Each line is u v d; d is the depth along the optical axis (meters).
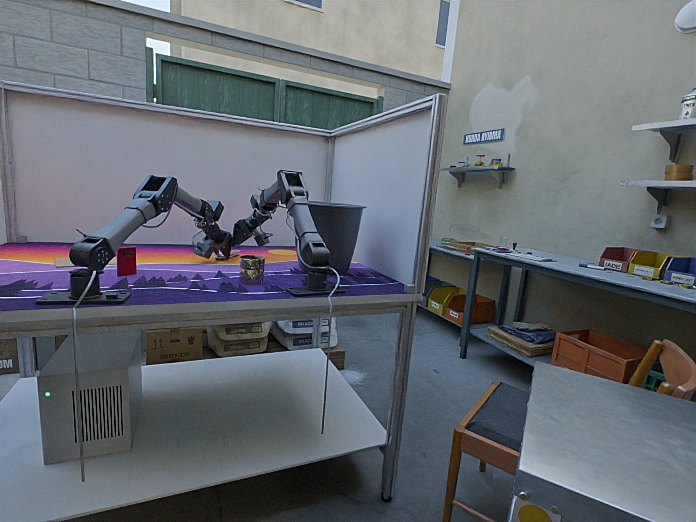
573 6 2.573
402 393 1.341
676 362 1.107
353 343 2.903
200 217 1.321
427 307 3.483
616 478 0.383
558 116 2.678
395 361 1.335
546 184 2.768
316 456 1.307
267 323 2.285
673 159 2.043
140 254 1.528
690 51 1.986
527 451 0.414
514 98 3.028
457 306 3.251
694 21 1.926
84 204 1.653
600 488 0.367
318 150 2.026
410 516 1.365
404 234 1.376
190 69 2.821
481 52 3.356
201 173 1.817
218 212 1.447
